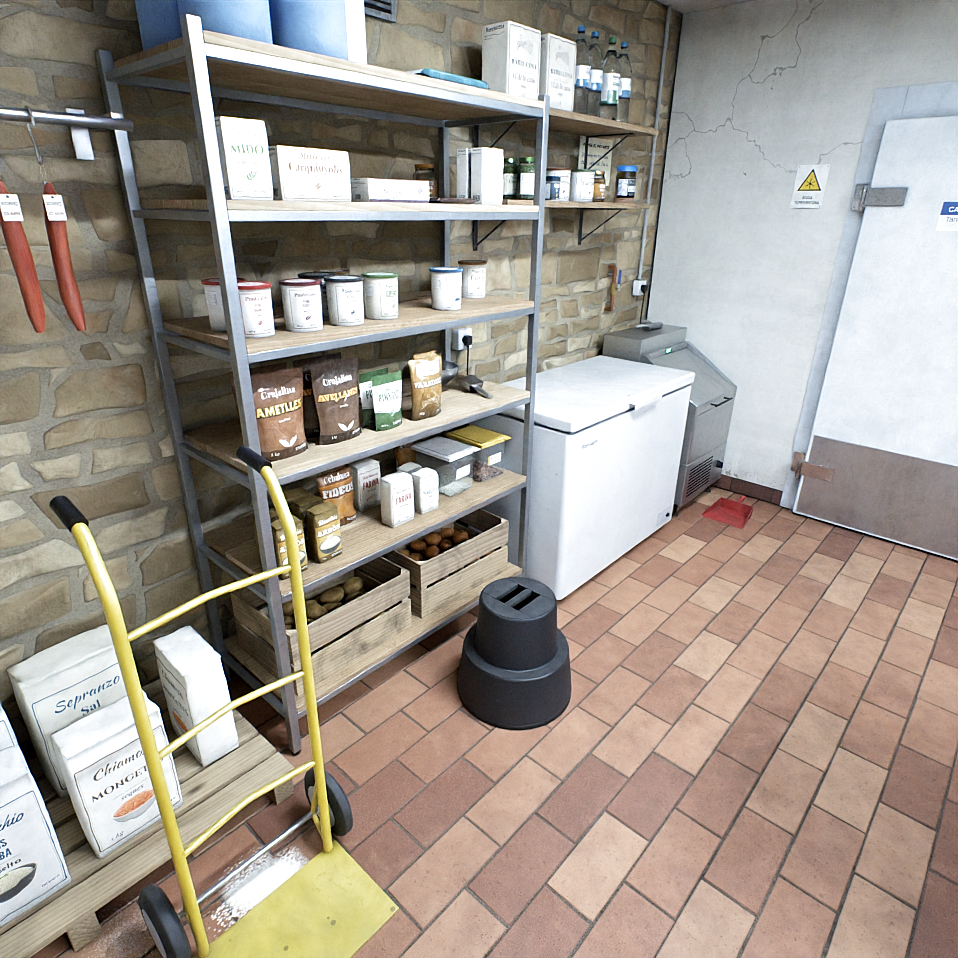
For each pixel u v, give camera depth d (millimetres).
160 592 2038
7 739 1591
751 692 2288
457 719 2151
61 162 1535
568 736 2088
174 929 1358
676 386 3012
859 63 2896
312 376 1742
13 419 1607
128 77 1478
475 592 2547
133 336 1773
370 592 2119
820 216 3177
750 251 3449
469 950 1482
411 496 2138
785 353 3478
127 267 1704
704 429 3455
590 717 2167
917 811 1841
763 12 3087
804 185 3179
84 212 1605
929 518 3170
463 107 2010
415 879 1637
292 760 1985
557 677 2108
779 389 3556
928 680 2360
